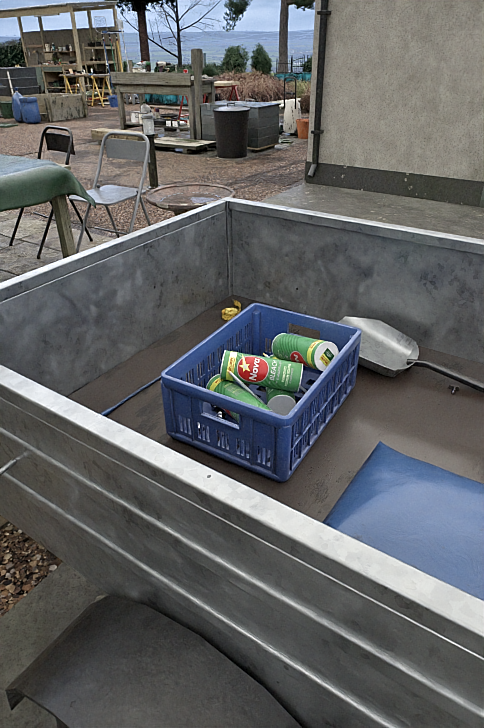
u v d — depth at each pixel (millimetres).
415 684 483
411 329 1451
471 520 798
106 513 722
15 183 2354
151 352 1445
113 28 15525
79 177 5731
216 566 598
